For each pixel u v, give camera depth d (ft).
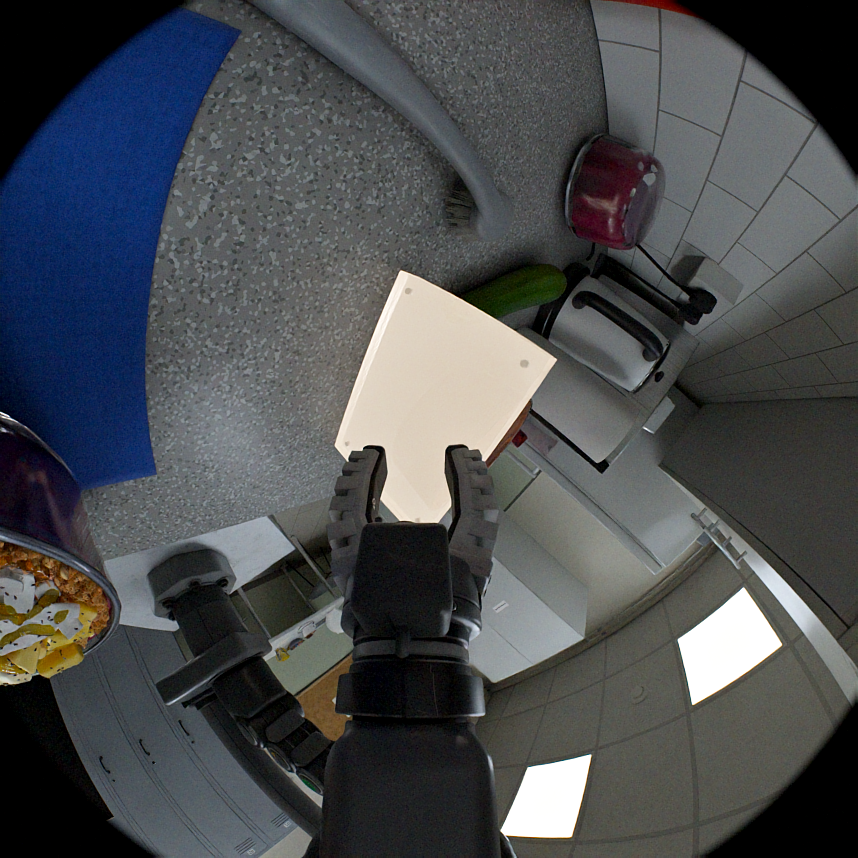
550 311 1.334
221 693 0.735
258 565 1.675
